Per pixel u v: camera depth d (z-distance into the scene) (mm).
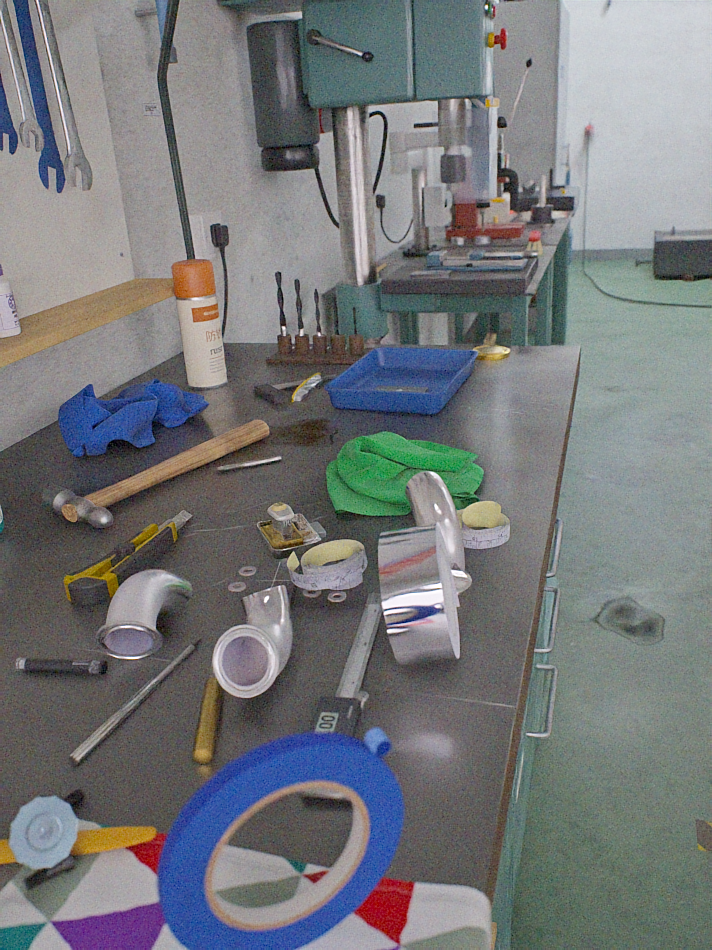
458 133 1699
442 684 605
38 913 442
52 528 894
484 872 452
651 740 1743
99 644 641
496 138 2456
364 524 856
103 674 642
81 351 1305
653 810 1569
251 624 631
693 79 6649
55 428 1211
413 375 1344
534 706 1466
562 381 1271
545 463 976
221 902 389
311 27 1652
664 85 6721
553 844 1511
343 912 420
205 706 578
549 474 946
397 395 1161
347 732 539
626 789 1622
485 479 944
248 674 618
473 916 424
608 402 3776
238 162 1805
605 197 7168
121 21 1359
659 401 3745
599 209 7219
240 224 1832
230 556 809
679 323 5063
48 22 1103
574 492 2904
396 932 421
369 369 1358
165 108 1319
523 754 1272
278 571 760
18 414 1173
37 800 464
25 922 435
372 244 1850
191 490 967
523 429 1087
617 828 1535
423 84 1635
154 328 1510
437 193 2779
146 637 661
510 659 628
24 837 453
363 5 1610
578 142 7061
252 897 445
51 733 581
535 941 1335
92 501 905
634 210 7143
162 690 619
